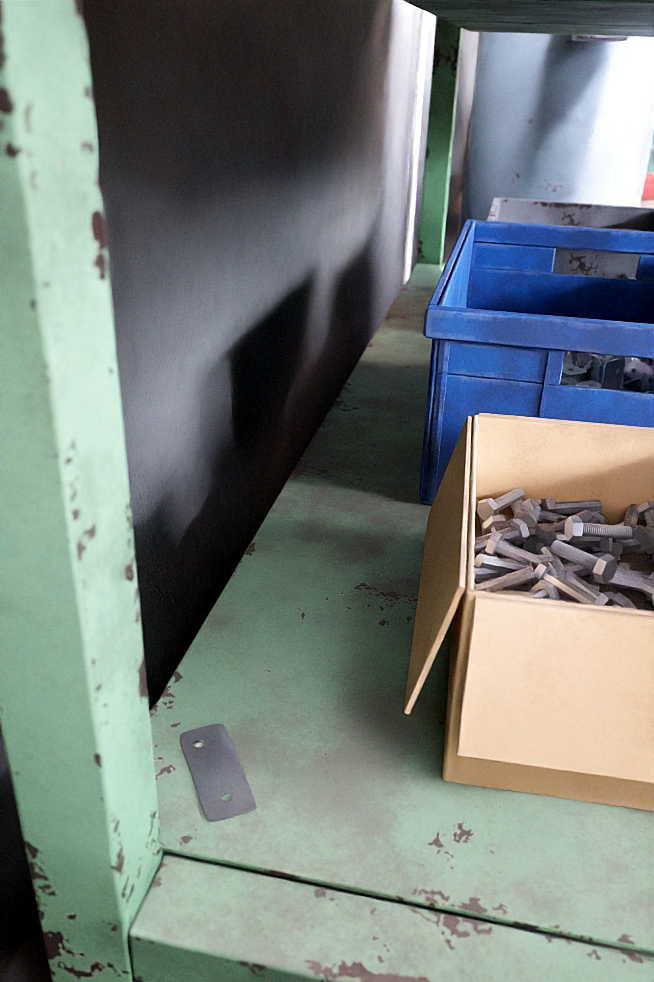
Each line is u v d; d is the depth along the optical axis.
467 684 0.460
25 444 0.303
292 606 0.673
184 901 0.441
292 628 0.647
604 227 1.588
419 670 0.493
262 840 0.472
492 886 0.450
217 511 0.945
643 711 0.449
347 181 1.423
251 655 0.617
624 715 0.451
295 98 1.046
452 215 3.475
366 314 1.794
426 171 1.726
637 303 1.139
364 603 0.680
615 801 0.500
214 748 0.530
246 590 0.691
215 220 0.822
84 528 0.324
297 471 0.891
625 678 0.445
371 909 0.440
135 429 0.698
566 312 1.165
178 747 0.533
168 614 0.831
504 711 0.461
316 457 0.923
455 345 0.753
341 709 0.569
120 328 0.647
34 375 0.289
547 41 1.925
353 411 1.046
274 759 0.527
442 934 0.429
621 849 0.474
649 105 2.027
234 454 0.981
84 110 0.285
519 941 0.427
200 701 0.571
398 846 0.471
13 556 0.328
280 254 1.068
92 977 0.450
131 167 0.631
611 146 2.015
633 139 2.036
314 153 1.175
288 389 1.199
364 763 0.526
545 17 0.972
